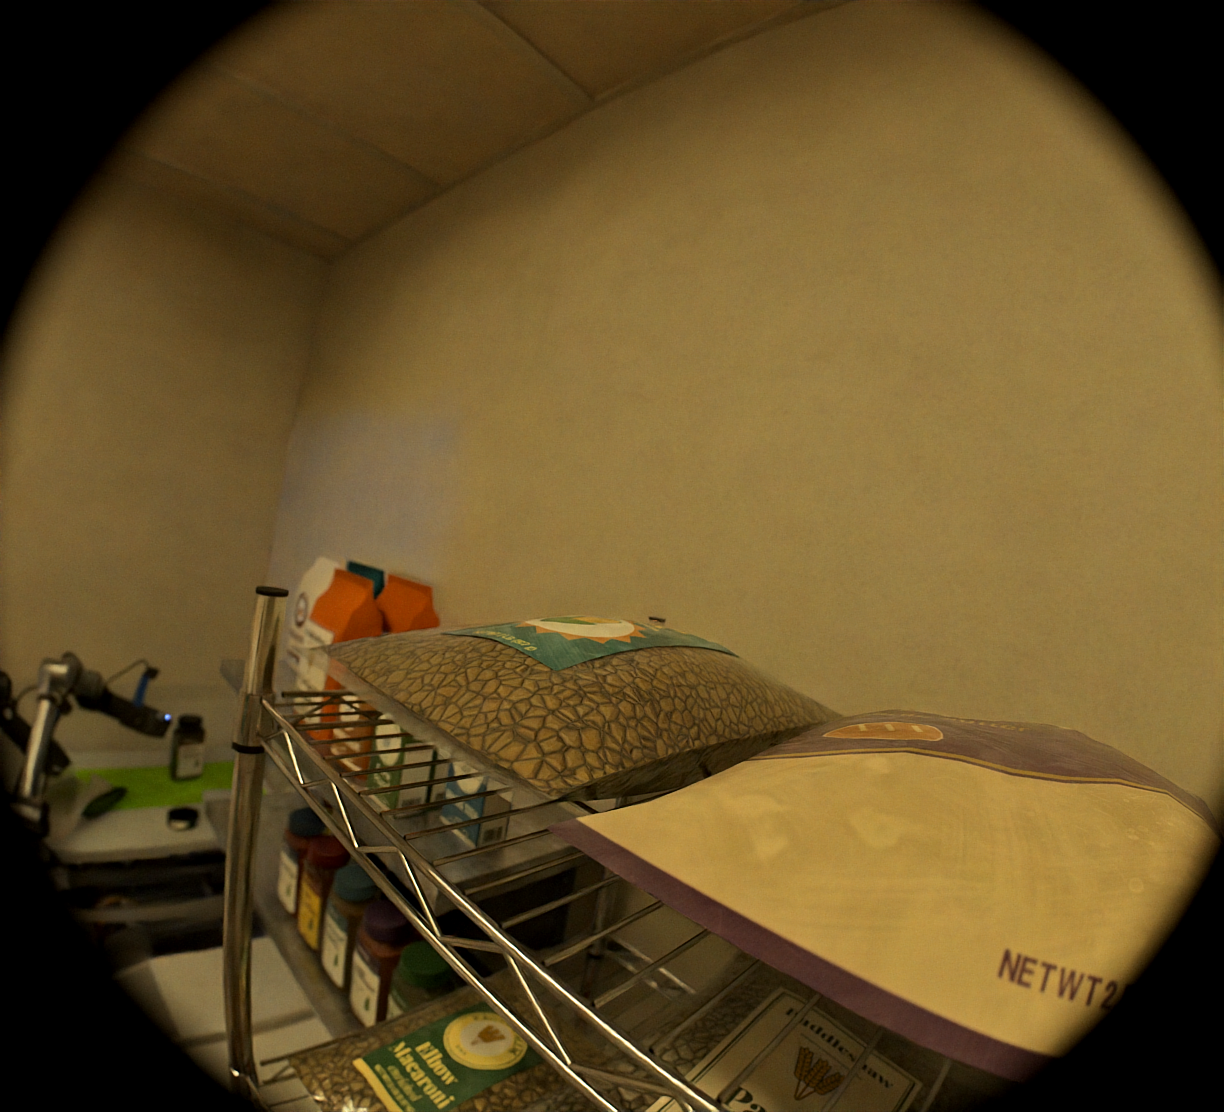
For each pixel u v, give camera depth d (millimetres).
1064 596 533
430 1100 416
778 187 807
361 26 940
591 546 969
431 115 1204
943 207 647
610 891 807
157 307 1677
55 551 1557
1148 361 498
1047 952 149
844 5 757
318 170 1466
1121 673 492
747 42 876
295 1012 1236
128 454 1685
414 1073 442
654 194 974
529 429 1119
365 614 1009
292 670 1384
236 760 429
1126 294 513
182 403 1784
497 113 1176
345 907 874
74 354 1519
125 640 1739
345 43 987
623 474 941
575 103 1108
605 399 990
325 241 1902
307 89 1132
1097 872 170
